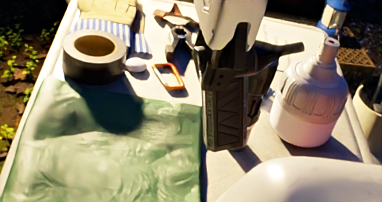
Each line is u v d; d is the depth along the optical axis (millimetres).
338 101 910
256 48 660
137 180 825
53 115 870
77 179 799
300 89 906
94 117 908
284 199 250
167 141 908
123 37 1108
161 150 888
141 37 1155
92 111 915
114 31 1116
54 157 807
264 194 262
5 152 1855
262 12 568
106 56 994
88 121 896
